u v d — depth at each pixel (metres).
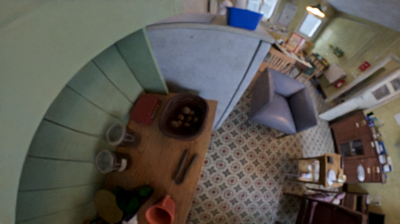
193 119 0.463
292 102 0.945
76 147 0.202
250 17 0.193
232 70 0.412
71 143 0.184
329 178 0.412
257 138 1.284
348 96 1.420
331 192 0.422
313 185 0.833
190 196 0.317
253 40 0.253
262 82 0.976
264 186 0.967
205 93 0.635
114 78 0.313
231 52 0.328
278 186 0.940
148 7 0.076
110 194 0.218
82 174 0.213
